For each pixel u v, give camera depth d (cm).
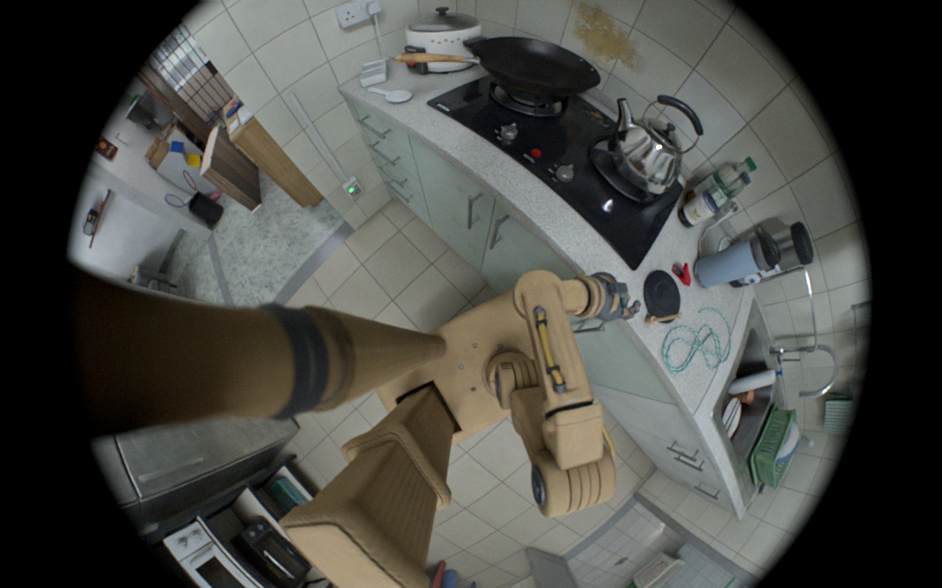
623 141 38.8
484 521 112.0
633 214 47.1
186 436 41.6
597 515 110.5
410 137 60.1
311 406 7.6
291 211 142.9
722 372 41.7
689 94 29.3
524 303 27.3
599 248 46.2
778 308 37.8
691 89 27.6
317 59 41.0
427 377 56.1
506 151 49.0
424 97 53.5
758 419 40.1
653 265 46.0
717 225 49.0
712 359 42.4
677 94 32.5
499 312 58.8
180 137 84.1
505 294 60.5
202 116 154.0
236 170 113.3
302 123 59.3
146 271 86.4
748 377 48.7
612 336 57.7
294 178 110.4
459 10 48.8
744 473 34.7
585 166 48.9
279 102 45.0
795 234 18.1
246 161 130.9
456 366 56.6
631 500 111.4
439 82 55.0
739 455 39.0
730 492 33.5
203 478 39.2
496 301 59.8
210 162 80.2
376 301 133.0
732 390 54.7
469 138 50.5
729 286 45.7
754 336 44.6
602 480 15.7
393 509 15.1
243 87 30.0
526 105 52.3
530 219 47.3
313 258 137.0
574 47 42.9
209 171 83.3
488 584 99.2
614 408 101.4
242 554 37.0
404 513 15.9
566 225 46.9
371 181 116.4
